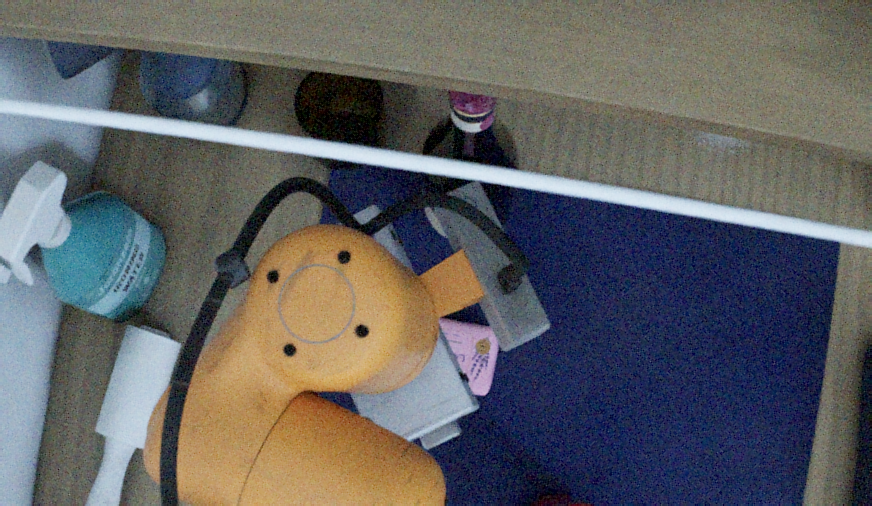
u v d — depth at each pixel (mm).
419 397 581
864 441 875
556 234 932
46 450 904
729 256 927
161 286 931
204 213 944
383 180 944
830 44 547
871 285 923
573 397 905
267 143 225
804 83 542
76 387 915
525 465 894
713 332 914
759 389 903
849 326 916
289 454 436
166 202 946
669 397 904
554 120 956
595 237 932
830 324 913
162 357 876
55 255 736
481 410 904
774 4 551
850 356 911
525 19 550
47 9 557
